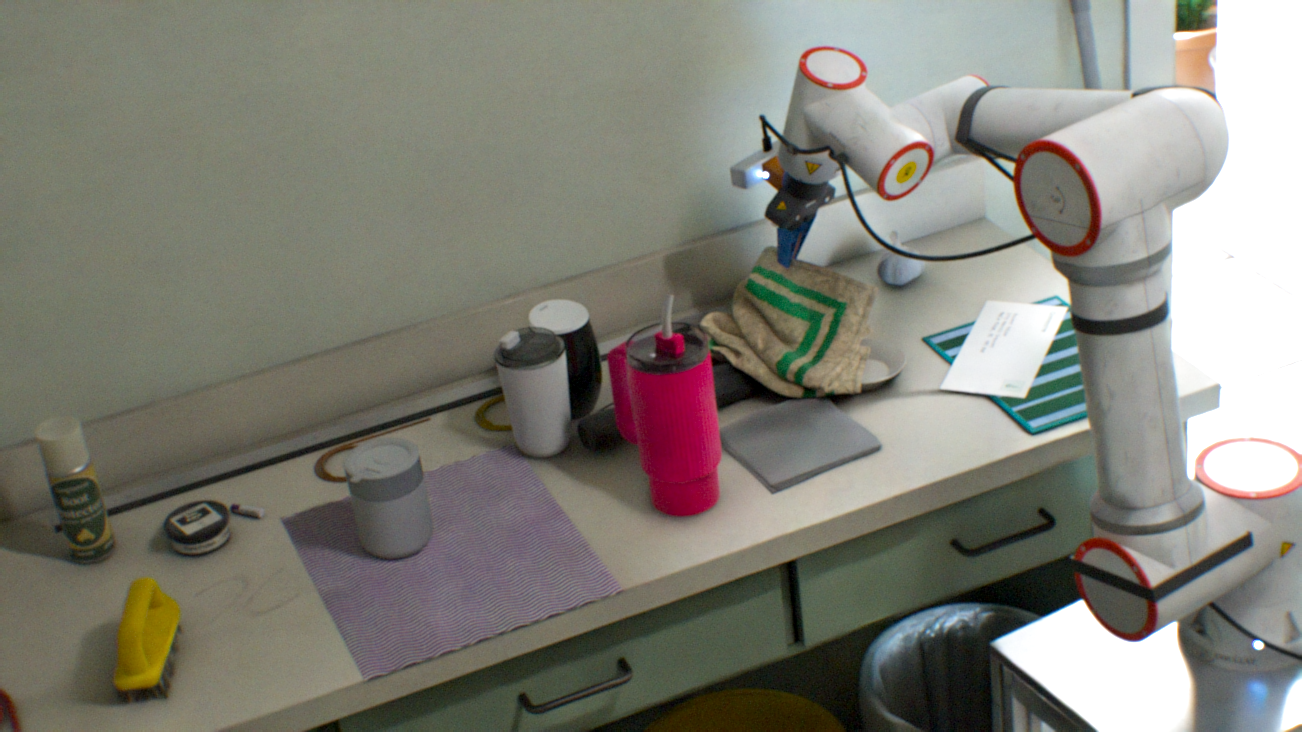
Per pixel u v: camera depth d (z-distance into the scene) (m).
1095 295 2.086
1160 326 2.102
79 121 2.478
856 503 2.446
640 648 2.439
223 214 2.594
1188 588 2.181
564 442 2.603
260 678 2.295
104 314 2.589
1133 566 2.165
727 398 2.642
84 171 2.505
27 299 2.543
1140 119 2.056
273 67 2.541
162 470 2.684
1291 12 4.259
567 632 2.350
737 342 2.663
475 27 2.620
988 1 2.895
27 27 2.409
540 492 2.542
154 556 2.523
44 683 2.333
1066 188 2.035
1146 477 2.147
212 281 2.626
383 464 2.423
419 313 2.756
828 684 3.304
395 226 2.691
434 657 2.295
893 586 2.550
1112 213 2.020
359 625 2.355
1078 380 2.610
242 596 2.431
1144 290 2.080
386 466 2.419
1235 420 4.146
